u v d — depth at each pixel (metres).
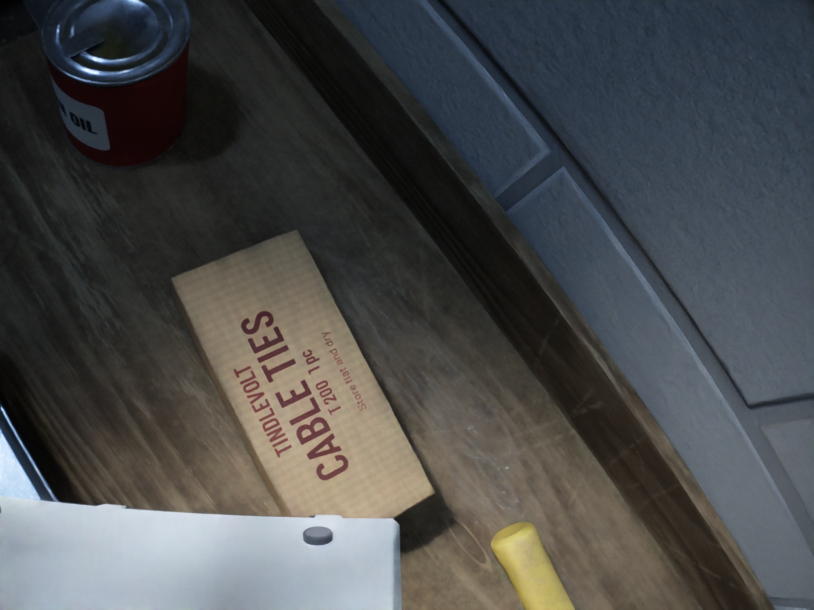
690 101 0.260
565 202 0.367
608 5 0.262
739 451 0.367
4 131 0.381
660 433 0.408
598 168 0.330
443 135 0.407
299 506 0.353
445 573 0.412
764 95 0.229
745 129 0.246
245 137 0.444
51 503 0.126
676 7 0.236
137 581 0.095
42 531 0.110
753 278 0.289
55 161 0.390
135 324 0.385
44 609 0.081
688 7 0.231
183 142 0.426
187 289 0.363
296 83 0.470
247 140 0.444
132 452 0.364
